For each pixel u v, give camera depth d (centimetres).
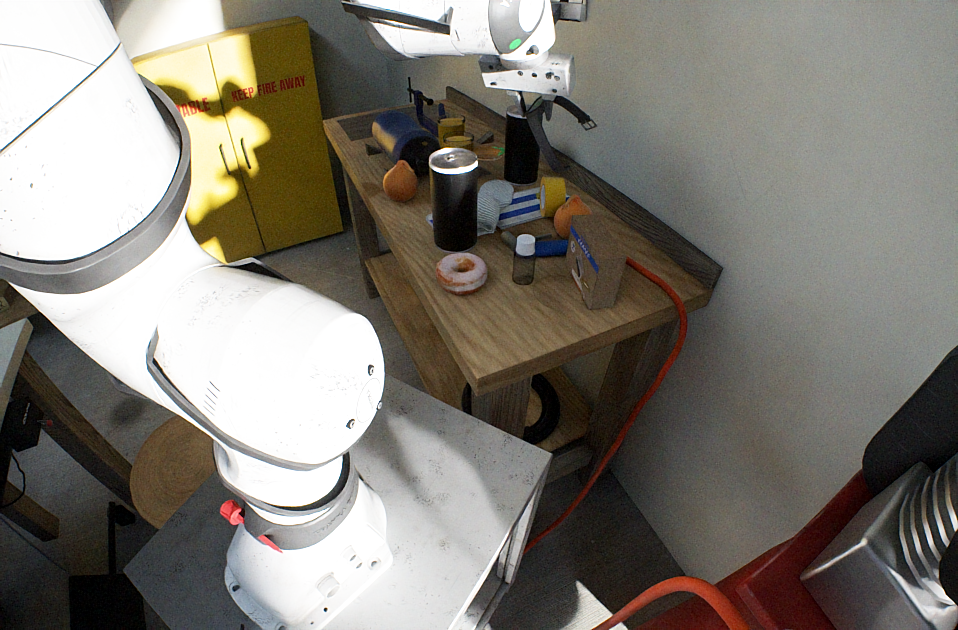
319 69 209.4
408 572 47.8
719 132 66.1
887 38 34.8
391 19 37.1
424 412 64.3
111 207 14.0
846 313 54.8
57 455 130.7
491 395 73.5
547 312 73.1
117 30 145.8
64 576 98.9
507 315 72.5
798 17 44.7
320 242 230.1
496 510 53.7
